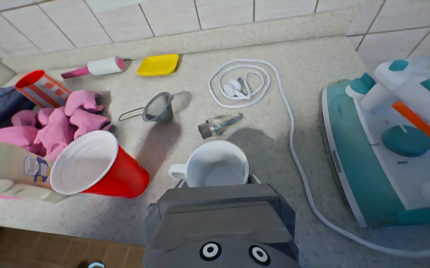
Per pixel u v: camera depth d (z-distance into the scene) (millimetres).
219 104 384
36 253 1138
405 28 437
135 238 264
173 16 465
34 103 521
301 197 252
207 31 474
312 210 240
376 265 198
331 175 261
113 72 539
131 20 485
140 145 364
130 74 531
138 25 495
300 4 414
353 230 220
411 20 421
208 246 60
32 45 589
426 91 160
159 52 545
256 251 59
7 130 343
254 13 441
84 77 573
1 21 524
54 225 298
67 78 566
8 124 461
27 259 1128
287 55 443
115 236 272
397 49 483
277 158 292
